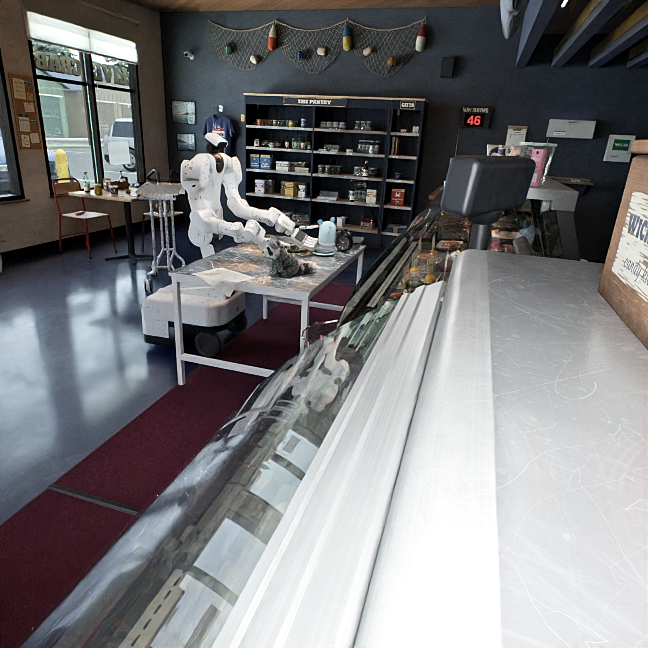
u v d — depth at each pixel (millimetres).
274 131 7025
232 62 6894
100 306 4075
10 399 2650
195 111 7278
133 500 1973
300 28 6482
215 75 7027
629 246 396
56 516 1872
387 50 6259
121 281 4759
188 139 7466
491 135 6222
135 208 7116
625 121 5753
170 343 3446
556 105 5907
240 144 7254
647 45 4898
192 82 7163
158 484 2069
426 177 6623
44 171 5530
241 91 6991
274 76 6785
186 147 7519
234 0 6050
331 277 2787
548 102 5921
